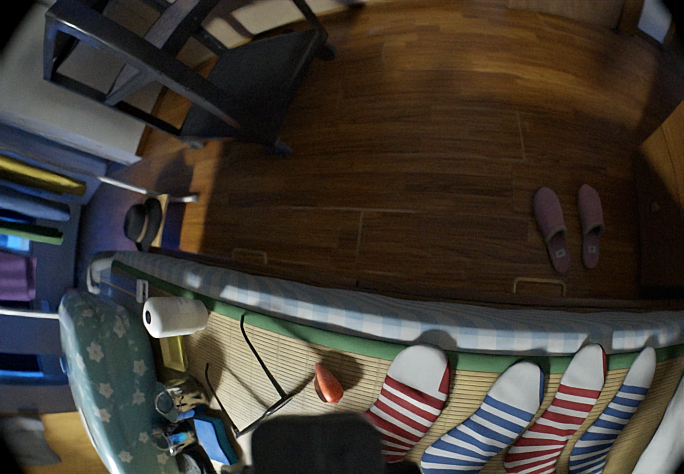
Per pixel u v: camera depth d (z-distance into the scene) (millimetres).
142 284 431
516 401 222
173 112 1516
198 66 1519
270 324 355
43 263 1768
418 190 816
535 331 241
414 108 851
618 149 540
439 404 256
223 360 384
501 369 243
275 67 873
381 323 307
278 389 294
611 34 471
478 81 772
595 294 559
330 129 962
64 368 312
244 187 1083
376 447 71
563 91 638
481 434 226
